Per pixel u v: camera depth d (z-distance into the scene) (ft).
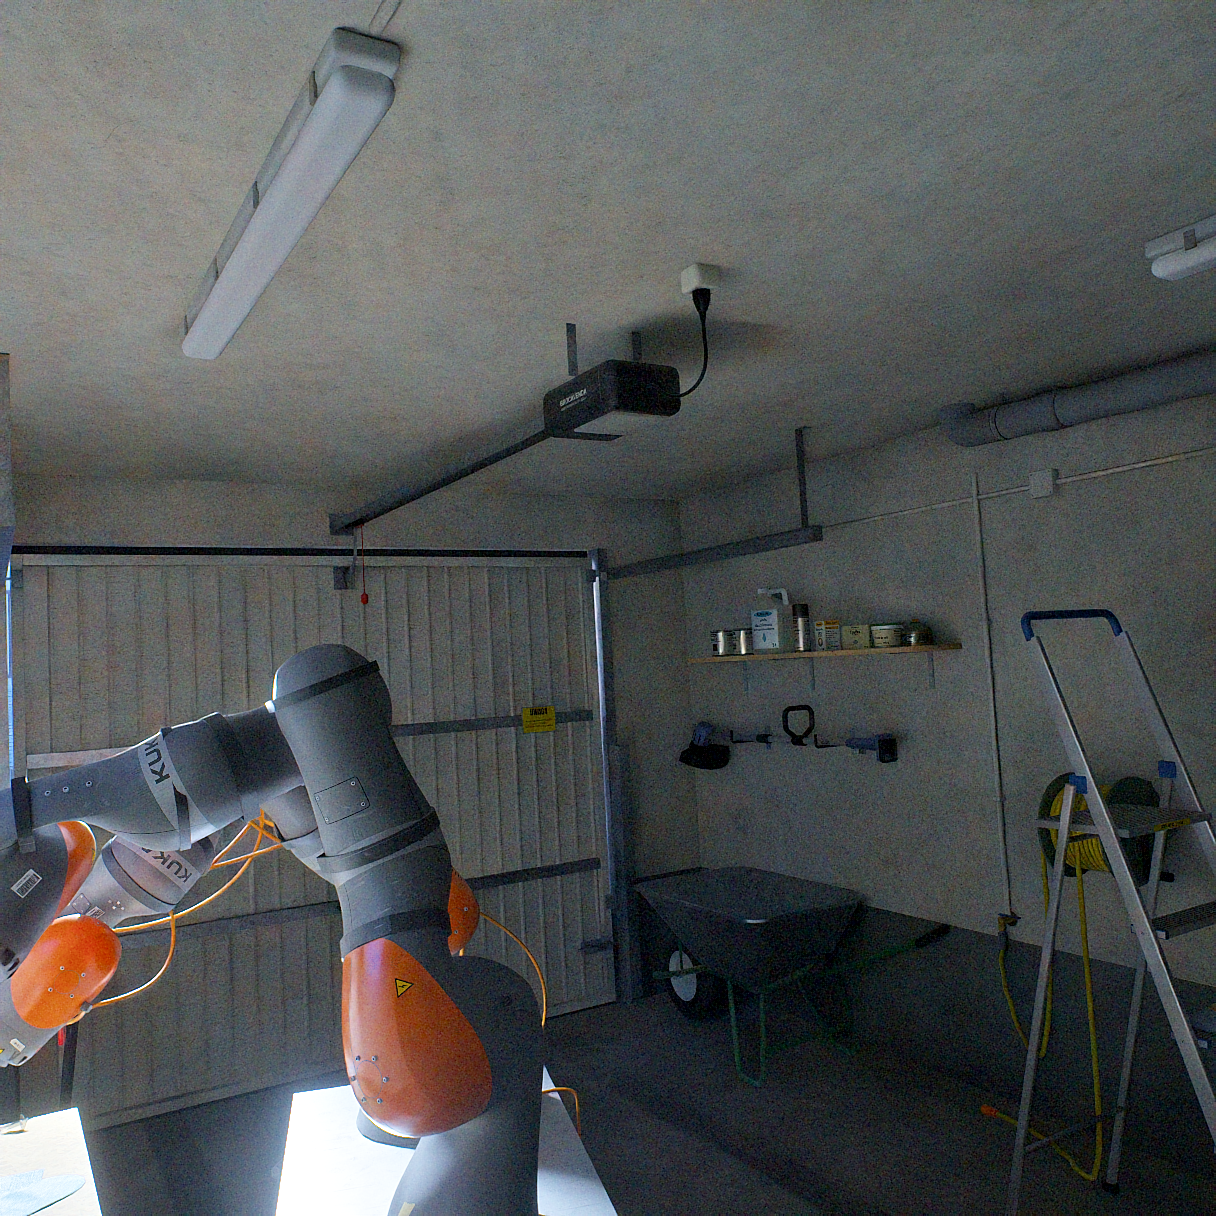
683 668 16.908
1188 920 8.089
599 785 15.936
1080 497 10.874
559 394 8.111
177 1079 12.712
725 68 4.666
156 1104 12.486
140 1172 11.144
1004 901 11.668
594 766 15.975
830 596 14.105
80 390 9.073
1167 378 9.297
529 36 4.350
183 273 6.637
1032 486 11.216
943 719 12.471
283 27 4.200
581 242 6.496
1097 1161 9.606
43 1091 12.016
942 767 12.495
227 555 13.426
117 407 9.681
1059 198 6.237
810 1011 14.564
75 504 12.571
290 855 13.639
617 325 8.126
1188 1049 7.597
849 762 13.839
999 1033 11.841
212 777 3.998
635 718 16.364
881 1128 11.215
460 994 3.706
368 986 3.673
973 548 12.058
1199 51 4.740
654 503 16.883
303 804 5.461
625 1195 10.100
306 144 4.661
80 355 8.134
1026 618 8.816
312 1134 5.886
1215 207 6.496
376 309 7.479
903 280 7.481
